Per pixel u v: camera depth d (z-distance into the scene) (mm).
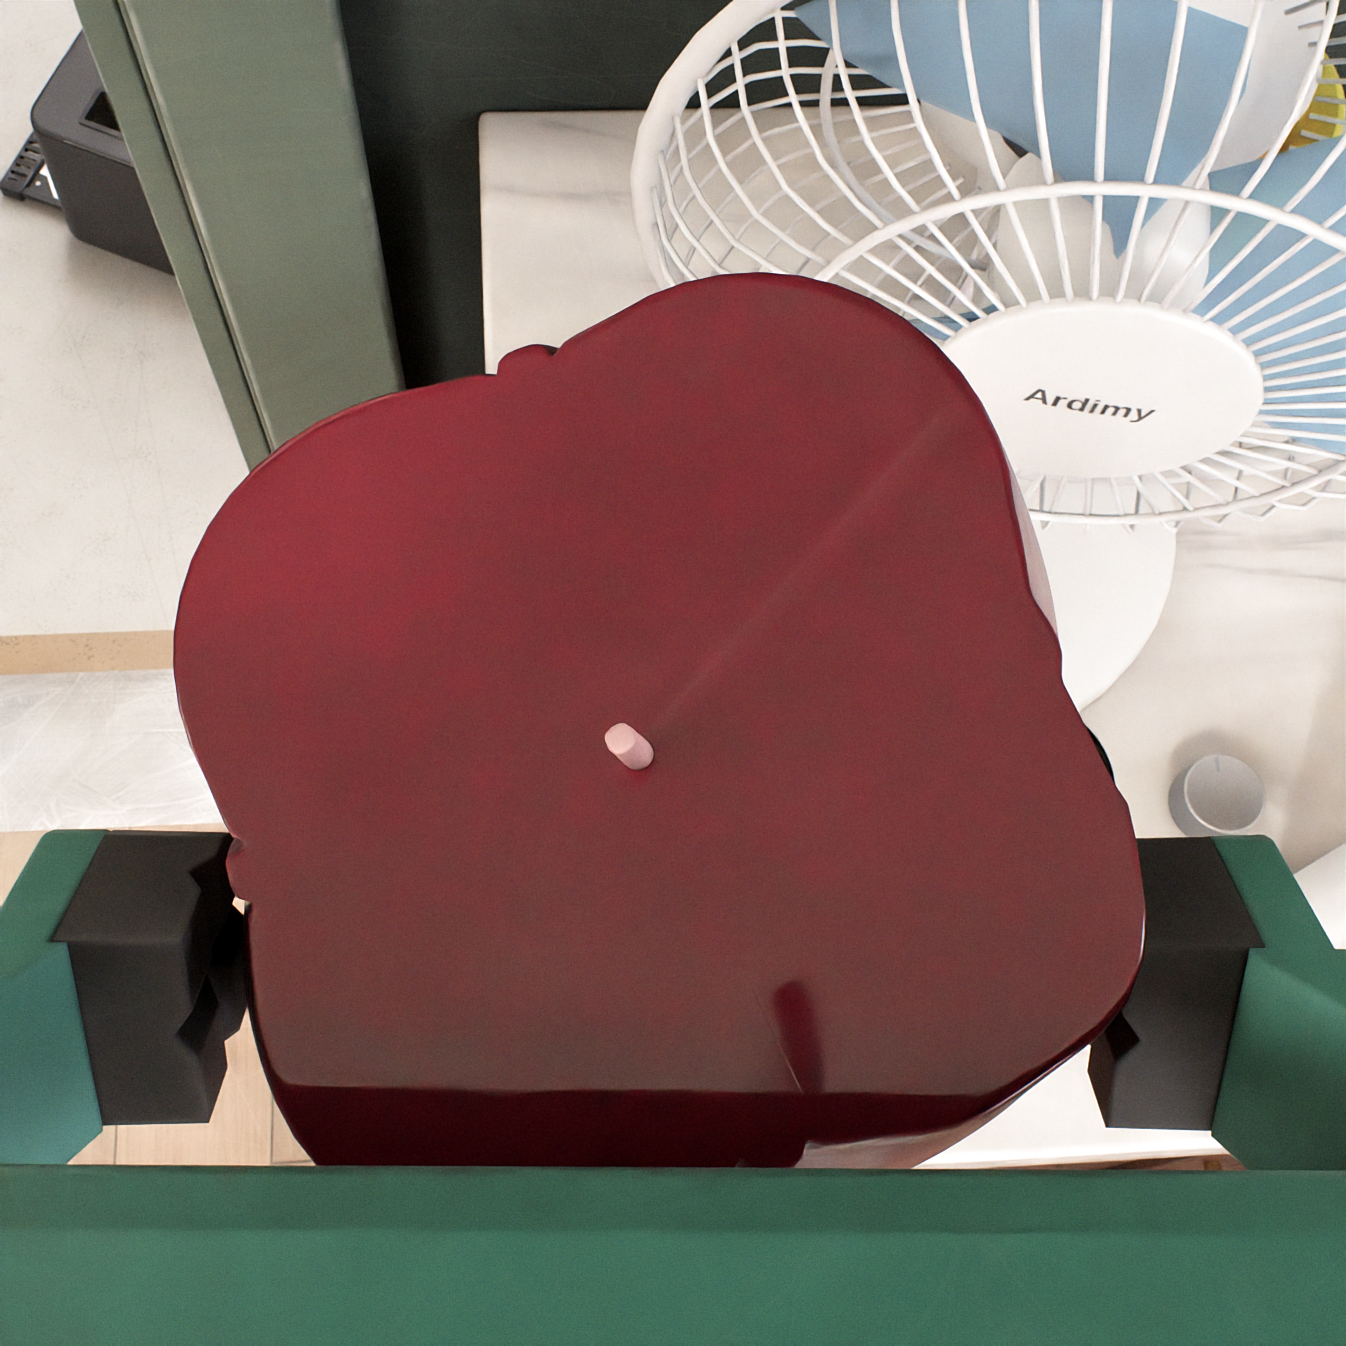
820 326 131
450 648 128
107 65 622
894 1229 89
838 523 129
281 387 813
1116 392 413
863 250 386
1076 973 122
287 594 130
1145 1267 87
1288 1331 84
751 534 129
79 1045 129
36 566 1572
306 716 128
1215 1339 83
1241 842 138
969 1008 122
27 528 1584
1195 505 683
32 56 1765
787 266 712
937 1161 592
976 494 128
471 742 127
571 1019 124
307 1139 123
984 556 128
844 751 126
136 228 1606
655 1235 89
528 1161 122
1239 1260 88
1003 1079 122
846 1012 123
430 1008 124
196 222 712
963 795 125
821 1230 89
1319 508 686
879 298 709
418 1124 123
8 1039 122
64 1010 127
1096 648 640
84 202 1600
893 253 717
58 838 137
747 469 130
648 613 128
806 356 131
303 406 831
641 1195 92
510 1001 124
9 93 1748
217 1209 91
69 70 1545
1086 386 412
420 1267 87
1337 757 649
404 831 126
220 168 658
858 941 124
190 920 128
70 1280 86
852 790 125
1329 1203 92
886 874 124
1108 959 123
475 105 730
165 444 1621
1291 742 651
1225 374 401
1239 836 139
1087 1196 92
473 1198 92
